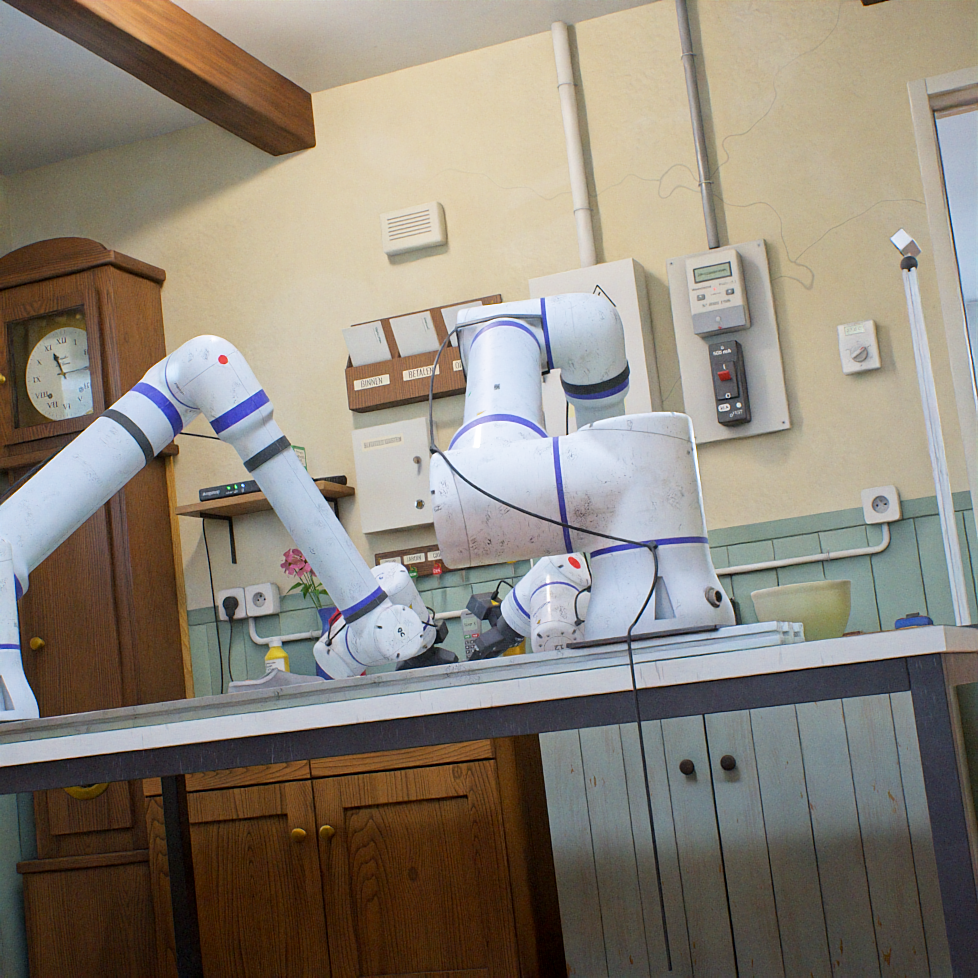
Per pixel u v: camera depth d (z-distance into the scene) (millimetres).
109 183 4905
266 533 4624
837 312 4111
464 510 2235
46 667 4530
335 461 4568
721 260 4135
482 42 4472
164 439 3068
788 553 4096
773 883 3685
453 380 4366
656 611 2196
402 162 4567
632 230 4316
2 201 5002
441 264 4501
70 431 4541
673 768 3786
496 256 4445
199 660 4658
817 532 4080
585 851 3843
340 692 2341
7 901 4514
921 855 3578
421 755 3900
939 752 2037
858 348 4038
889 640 2060
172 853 3828
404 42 4414
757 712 3728
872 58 4131
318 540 3033
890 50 4116
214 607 4639
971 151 7234
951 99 4122
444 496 2240
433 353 4393
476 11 4276
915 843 3584
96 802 4439
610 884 3816
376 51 4451
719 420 4100
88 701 4474
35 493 2925
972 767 3902
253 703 2390
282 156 4705
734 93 4250
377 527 4414
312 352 4620
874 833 3616
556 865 3865
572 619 3073
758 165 4211
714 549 4163
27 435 4590
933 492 3993
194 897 3834
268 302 4681
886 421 4044
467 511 2235
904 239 2675
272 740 2370
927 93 4056
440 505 2239
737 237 4215
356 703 2316
